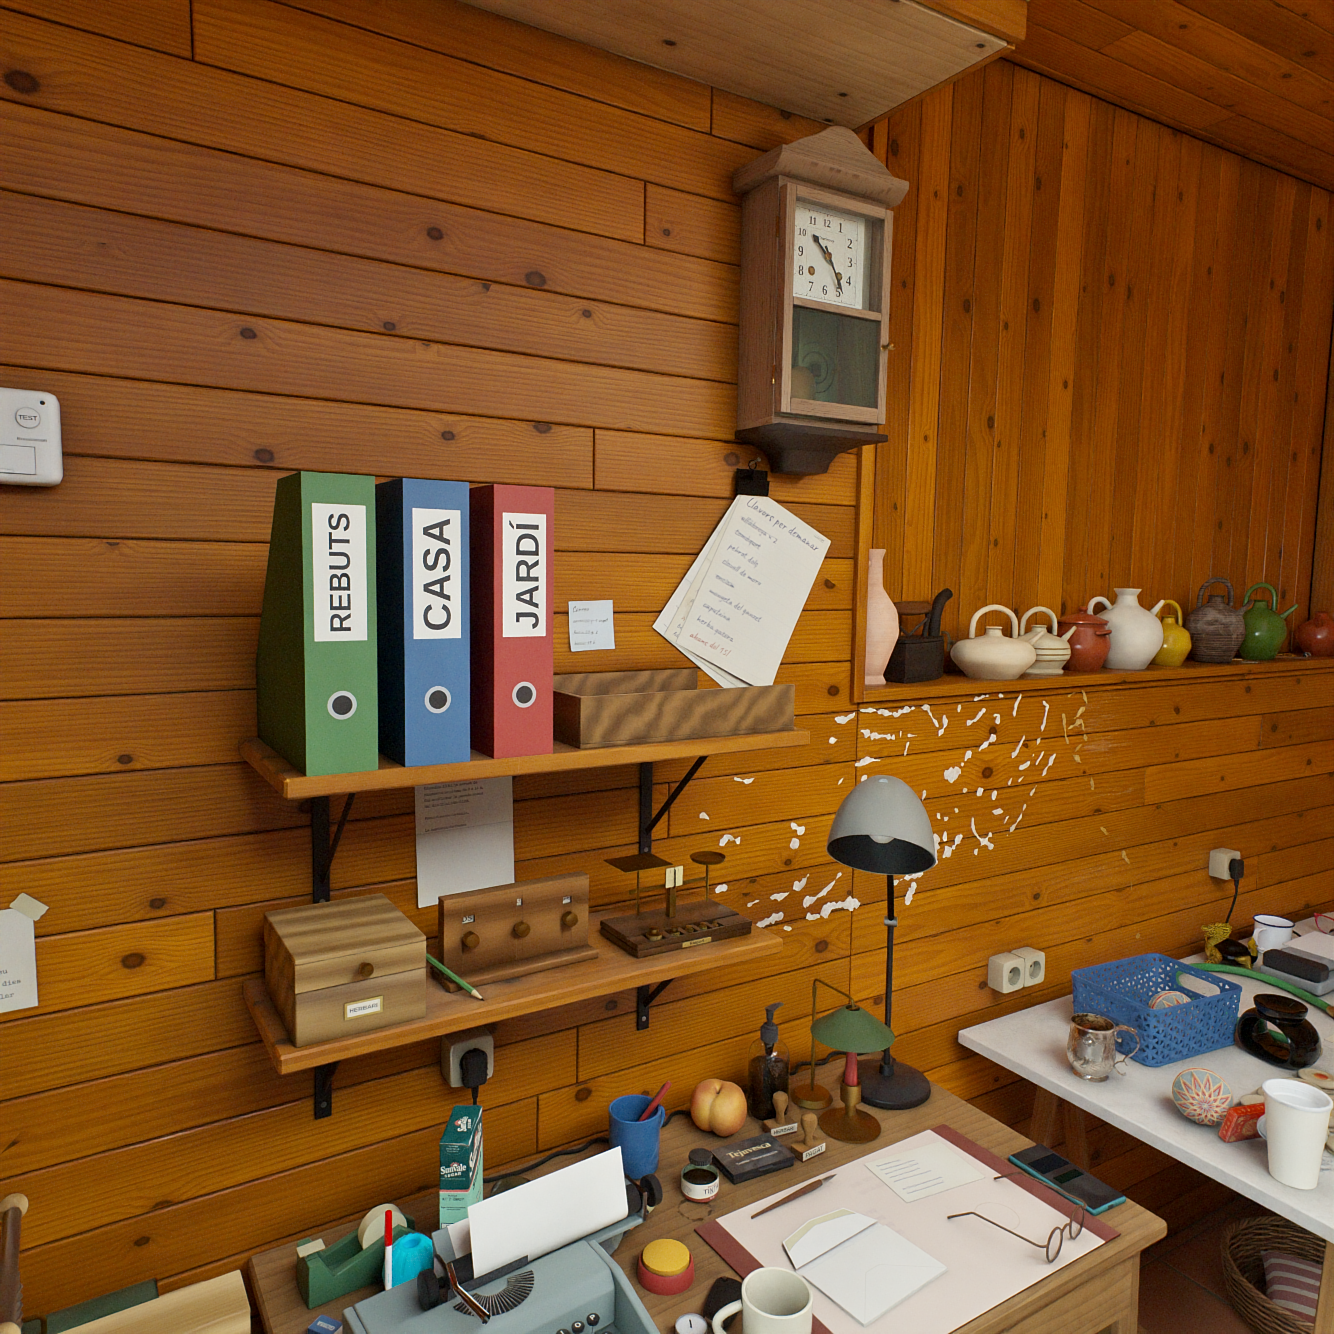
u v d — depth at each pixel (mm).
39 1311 1217
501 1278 1155
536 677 1177
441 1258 1158
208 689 1254
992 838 2073
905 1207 1427
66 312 1144
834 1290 1256
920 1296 1256
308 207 1270
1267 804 2640
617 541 1545
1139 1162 2454
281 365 1268
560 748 1233
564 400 1478
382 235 1321
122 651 1201
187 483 1222
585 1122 1602
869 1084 1724
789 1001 1812
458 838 1445
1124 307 2409
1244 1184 1559
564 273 1462
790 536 1711
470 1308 1071
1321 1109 1514
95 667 1187
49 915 1185
